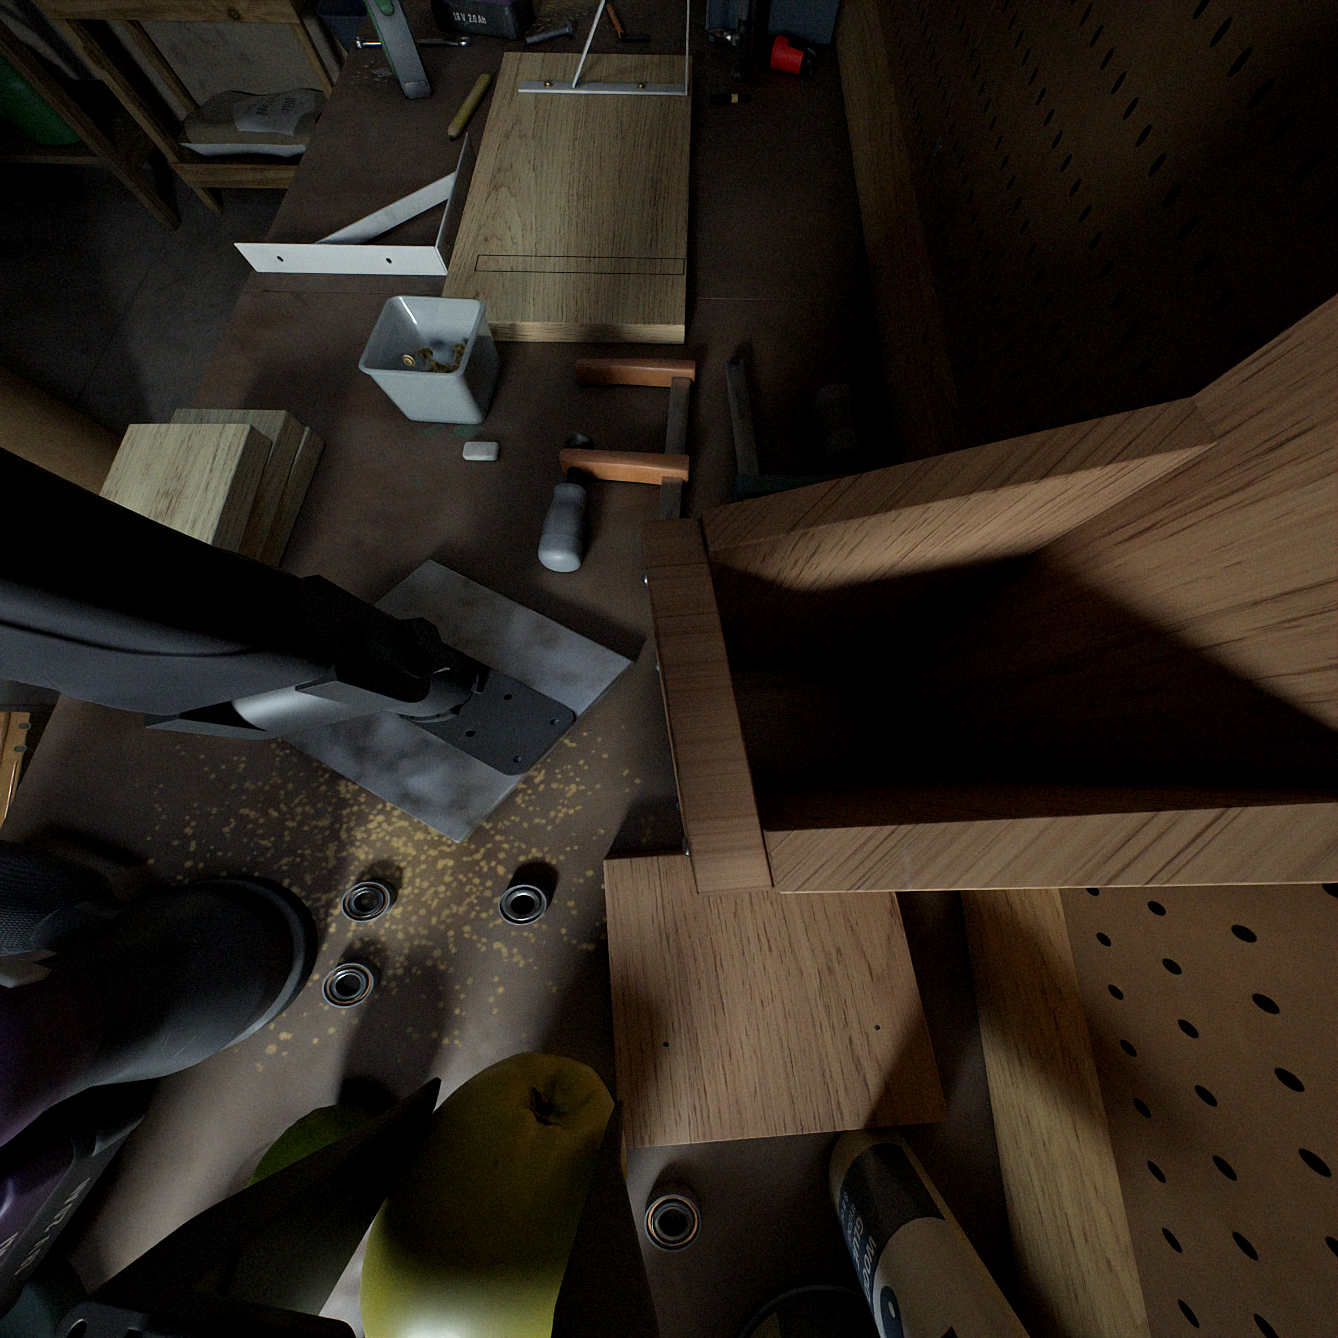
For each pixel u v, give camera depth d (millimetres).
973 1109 248
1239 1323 136
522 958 269
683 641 121
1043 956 216
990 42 268
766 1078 236
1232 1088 140
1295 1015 126
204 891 253
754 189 486
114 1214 233
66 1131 203
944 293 308
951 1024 260
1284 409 87
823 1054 240
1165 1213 157
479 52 564
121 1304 85
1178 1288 153
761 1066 238
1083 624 134
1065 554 136
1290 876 78
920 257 348
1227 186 148
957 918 276
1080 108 205
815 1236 232
